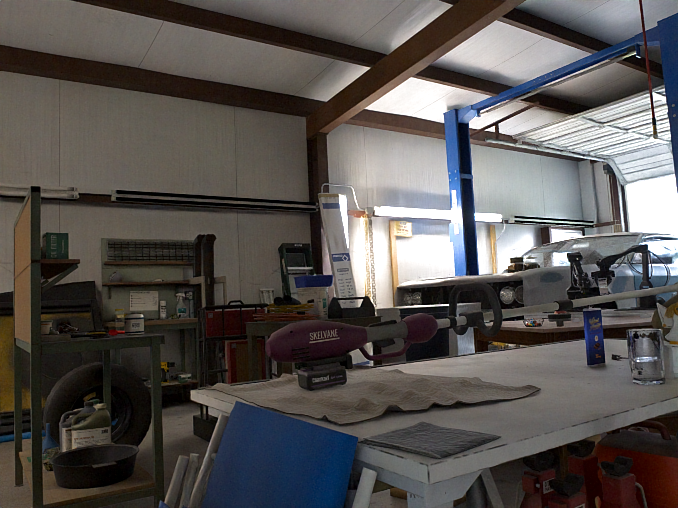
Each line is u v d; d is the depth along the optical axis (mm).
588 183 10561
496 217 8914
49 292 5587
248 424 1128
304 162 7401
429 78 6622
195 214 6539
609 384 1321
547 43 6410
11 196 5331
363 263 7448
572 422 959
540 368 1668
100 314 5856
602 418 984
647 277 3942
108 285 5841
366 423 1039
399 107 7832
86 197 5701
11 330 5129
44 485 2616
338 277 6871
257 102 6877
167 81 6283
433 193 8612
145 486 2579
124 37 5480
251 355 4026
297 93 7120
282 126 7278
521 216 9174
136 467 2867
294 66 6388
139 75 6116
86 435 2966
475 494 1409
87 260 5842
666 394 1158
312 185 7397
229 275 6678
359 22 5641
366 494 813
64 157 5818
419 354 2804
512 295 5000
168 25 5372
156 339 2655
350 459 870
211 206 6426
